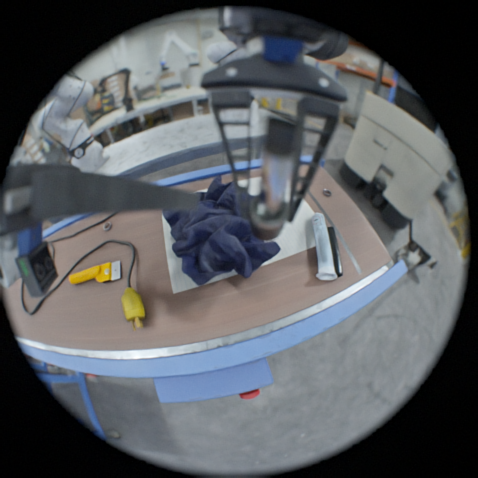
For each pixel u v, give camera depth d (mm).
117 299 265
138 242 334
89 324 231
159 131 623
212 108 104
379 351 732
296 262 301
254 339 229
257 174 443
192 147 496
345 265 292
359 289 269
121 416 526
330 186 421
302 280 282
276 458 380
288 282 281
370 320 878
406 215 1012
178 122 672
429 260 817
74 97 224
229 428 571
